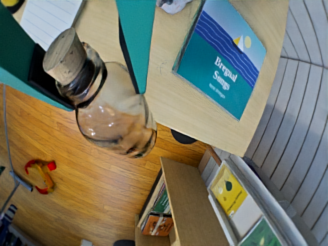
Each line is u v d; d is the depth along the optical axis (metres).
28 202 1.241
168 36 0.164
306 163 0.370
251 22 0.169
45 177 1.071
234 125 0.219
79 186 1.230
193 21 0.155
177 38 0.167
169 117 0.196
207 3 0.147
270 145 0.645
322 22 0.175
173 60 0.174
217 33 0.160
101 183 1.247
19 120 0.925
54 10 0.120
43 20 0.120
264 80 0.203
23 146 1.006
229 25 0.158
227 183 0.489
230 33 0.162
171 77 0.180
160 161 1.255
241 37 0.165
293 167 0.447
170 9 0.141
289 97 0.566
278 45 0.187
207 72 0.174
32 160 1.062
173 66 0.173
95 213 1.375
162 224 1.198
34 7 0.110
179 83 0.184
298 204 0.342
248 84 0.188
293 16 0.328
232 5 0.159
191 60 0.167
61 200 1.268
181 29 0.164
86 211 1.353
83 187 1.239
